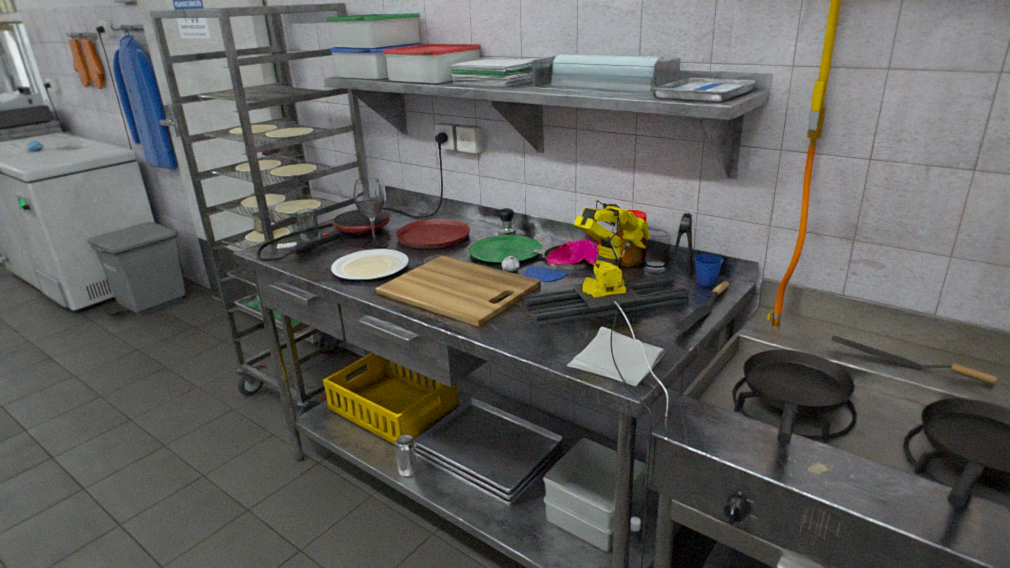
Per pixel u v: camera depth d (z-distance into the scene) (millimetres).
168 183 3793
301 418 2384
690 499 1254
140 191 3774
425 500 1979
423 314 1629
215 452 2503
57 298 3707
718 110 1390
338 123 2618
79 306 3655
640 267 1850
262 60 2098
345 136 2619
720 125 1557
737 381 1487
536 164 2069
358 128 2439
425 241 2105
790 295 1670
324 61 2535
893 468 1140
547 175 2058
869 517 1039
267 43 2677
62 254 3527
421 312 1640
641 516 1879
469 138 2151
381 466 2123
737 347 1607
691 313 1557
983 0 1255
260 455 2476
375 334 1767
